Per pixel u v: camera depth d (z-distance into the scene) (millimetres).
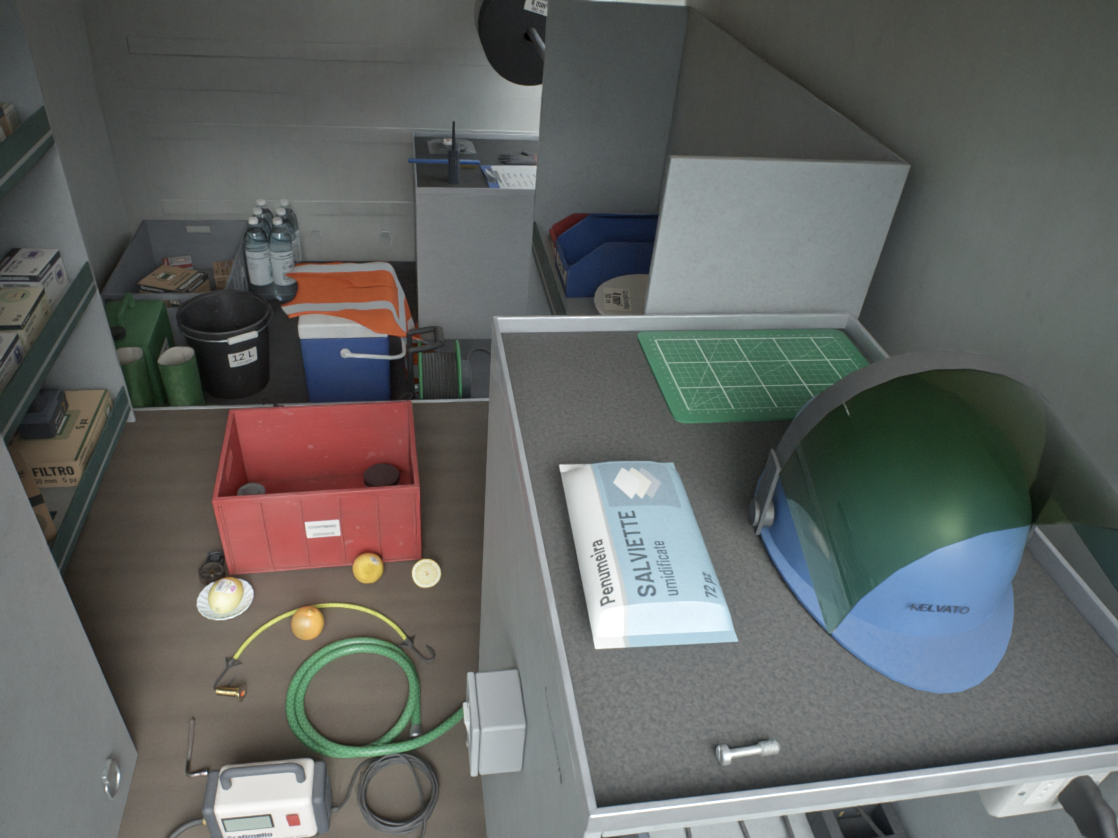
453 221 2736
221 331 2709
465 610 1682
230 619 1618
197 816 1305
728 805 510
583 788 507
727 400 884
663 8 1664
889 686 606
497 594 1007
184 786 1343
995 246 892
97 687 1215
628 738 556
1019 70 831
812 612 650
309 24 2873
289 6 2829
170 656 1539
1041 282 828
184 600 1646
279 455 1890
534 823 739
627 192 1900
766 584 679
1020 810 636
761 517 689
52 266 1734
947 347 993
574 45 1683
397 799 1355
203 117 3009
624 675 597
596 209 1915
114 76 2877
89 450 1817
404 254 3468
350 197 3281
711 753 552
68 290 1697
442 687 1533
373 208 3316
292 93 3006
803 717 580
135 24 2788
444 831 1318
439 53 2992
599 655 609
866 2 1102
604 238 1809
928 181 1001
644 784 531
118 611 1611
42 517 1612
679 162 920
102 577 1675
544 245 1913
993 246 895
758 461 809
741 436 840
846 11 1155
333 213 3303
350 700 1496
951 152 952
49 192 1701
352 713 1475
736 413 866
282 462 1903
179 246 3204
